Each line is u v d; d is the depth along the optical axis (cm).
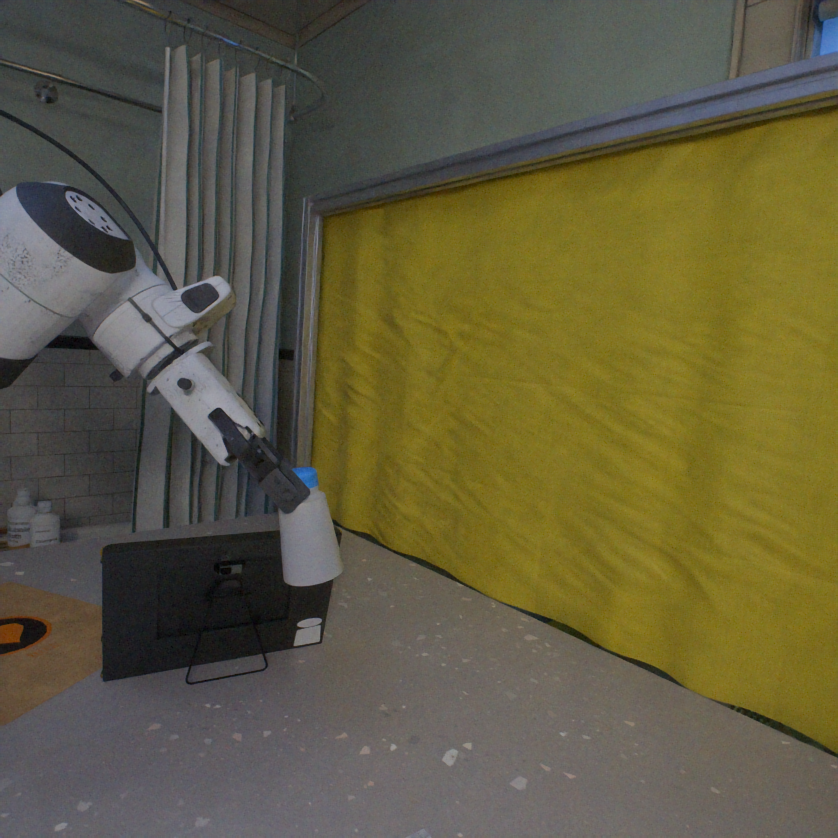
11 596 86.8
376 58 190.6
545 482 92.6
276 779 54.4
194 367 52.0
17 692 64.0
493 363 99.7
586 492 87.7
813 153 64.2
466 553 105.3
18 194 41.2
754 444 69.0
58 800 49.7
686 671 75.4
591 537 87.1
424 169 103.4
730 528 70.9
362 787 54.2
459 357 106.9
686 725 67.1
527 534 95.1
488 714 66.9
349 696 68.5
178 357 57.2
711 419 73.1
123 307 50.7
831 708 64.0
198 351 53.7
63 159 182.8
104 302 50.3
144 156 198.3
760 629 69.8
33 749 55.6
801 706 66.8
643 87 122.8
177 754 56.7
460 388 106.9
